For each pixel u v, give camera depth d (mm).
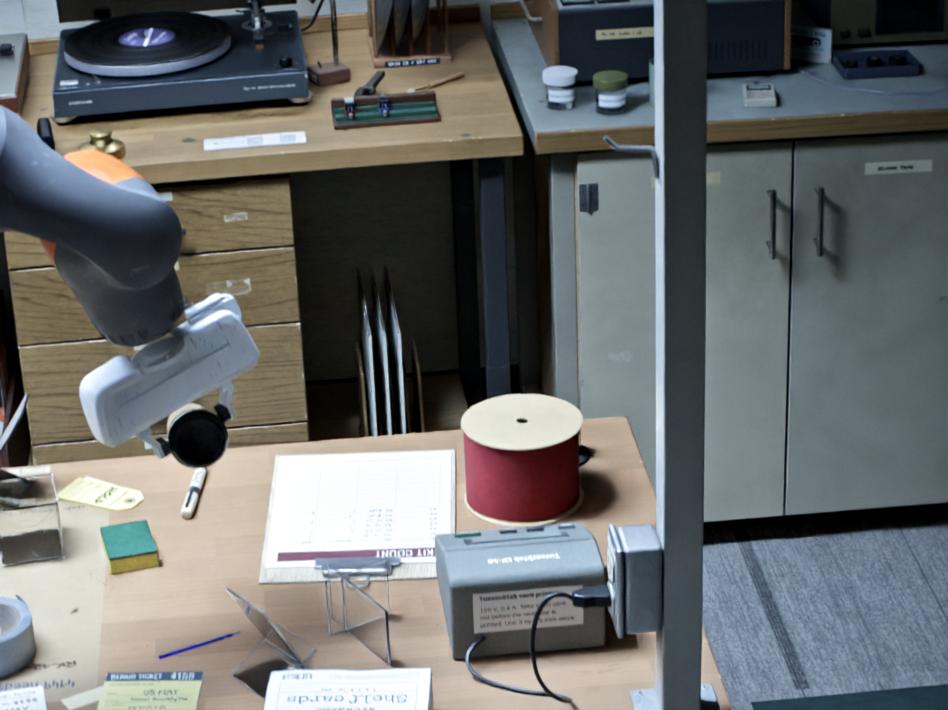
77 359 4323
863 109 4228
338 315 5049
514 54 4529
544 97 4324
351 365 5111
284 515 3066
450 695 2720
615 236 4306
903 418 4551
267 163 4150
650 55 4330
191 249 4239
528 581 2733
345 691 2644
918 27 4478
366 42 4622
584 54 4318
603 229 4297
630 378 4453
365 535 3016
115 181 2575
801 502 4623
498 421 3035
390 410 4699
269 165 4152
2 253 4902
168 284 2640
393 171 4899
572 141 4184
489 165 4235
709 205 4293
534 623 2590
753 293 4390
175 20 4473
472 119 4242
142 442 4420
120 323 2635
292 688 2652
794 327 4433
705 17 2250
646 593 2559
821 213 4277
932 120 4226
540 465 2993
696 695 2639
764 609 4489
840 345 4460
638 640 2800
